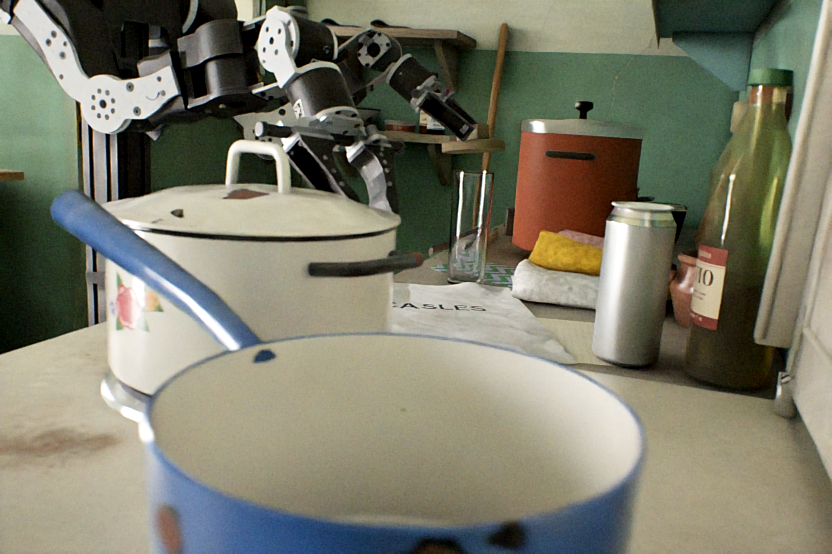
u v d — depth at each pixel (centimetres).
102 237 34.5
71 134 254.5
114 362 45.3
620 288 70.0
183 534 17.6
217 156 194.3
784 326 52.4
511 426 29.0
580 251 99.7
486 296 98.4
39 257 270.4
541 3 199.3
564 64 200.3
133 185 98.5
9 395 45.8
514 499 29.2
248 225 41.2
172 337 41.8
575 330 84.4
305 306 42.3
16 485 35.1
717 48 169.8
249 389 27.4
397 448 30.8
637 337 70.4
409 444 30.7
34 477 36.0
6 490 34.6
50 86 255.1
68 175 258.1
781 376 50.7
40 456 38.2
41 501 33.9
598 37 196.3
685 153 194.7
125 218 41.8
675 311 90.4
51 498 34.2
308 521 15.6
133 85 74.0
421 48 211.9
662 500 37.8
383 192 68.1
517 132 207.6
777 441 46.4
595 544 17.8
